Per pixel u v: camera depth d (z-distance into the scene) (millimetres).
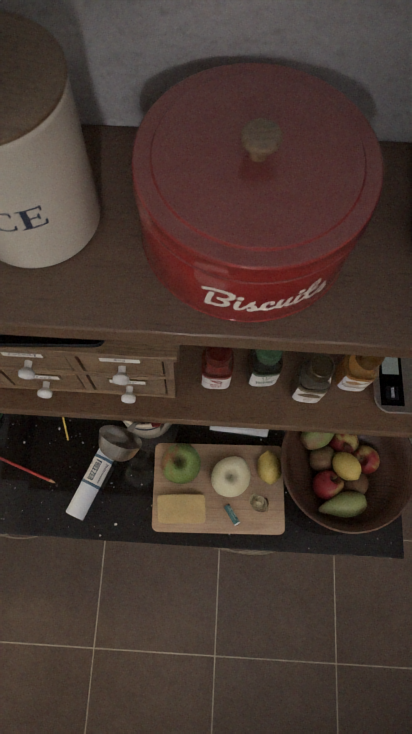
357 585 2002
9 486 1216
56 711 1862
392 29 402
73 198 404
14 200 368
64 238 432
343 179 381
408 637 1946
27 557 2024
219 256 362
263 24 404
